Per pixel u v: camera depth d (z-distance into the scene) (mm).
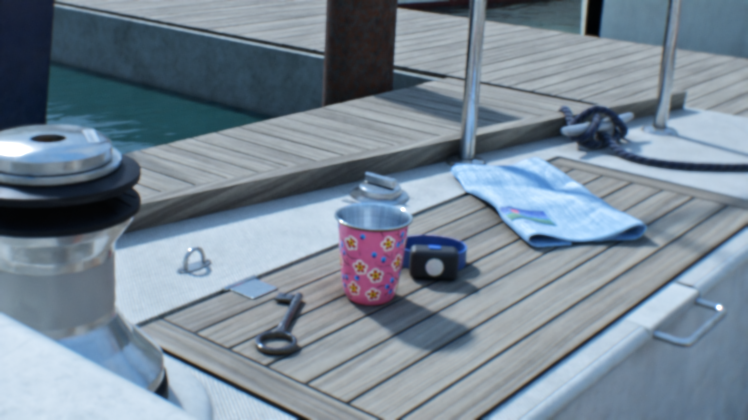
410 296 1123
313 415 870
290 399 895
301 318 1056
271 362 962
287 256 1221
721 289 1285
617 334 1050
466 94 1610
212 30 7277
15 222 668
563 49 7106
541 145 1773
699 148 1799
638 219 1409
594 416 1022
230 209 1375
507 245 1292
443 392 921
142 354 745
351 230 1067
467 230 1336
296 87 6775
